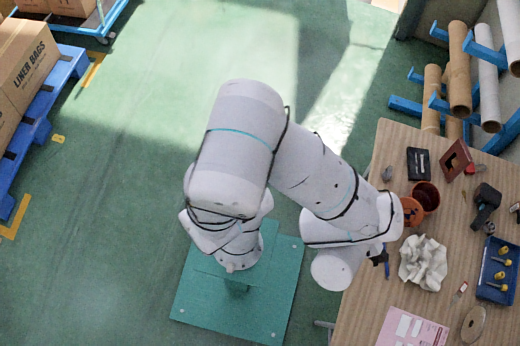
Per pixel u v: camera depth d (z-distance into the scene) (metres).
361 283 1.103
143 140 2.153
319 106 2.265
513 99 1.552
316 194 0.636
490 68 1.492
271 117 0.564
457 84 1.455
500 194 1.155
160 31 2.481
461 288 1.090
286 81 2.330
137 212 1.989
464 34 1.566
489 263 1.119
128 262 1.884
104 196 2.018
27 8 2.295
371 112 2.261
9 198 1.915
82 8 2.195
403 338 1.035
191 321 1.768
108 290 1.823
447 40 1.695
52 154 2.109
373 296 1.087
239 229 0.919
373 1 2.655
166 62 2.374
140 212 1.989
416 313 1.065
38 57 2.004
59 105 2.243
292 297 1.825
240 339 1.754
